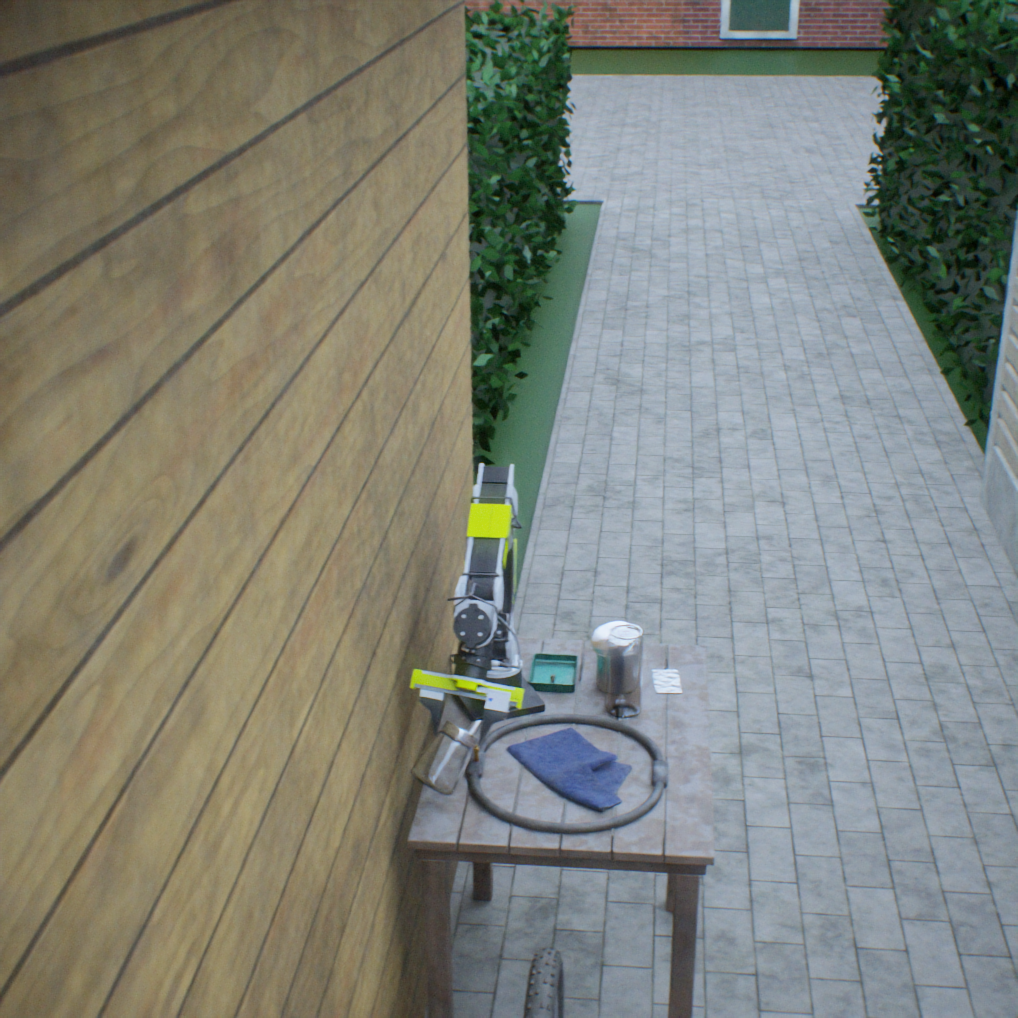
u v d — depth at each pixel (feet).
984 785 12.162
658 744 8.956
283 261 5.445
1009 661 14.028
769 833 11.587
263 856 5.466
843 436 19.504
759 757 12.566
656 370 22.078
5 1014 3.280
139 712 4.075
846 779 12.257
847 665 13.983
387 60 7.305
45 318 3.359
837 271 27.261
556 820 8.256
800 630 14.623
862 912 10.712
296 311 5.666
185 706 4.479
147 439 4.060
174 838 4.419
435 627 9.634
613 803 8.364
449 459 10.004
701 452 19.020
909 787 12.144
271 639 5.469
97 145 3.629
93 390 3.660
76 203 3.512
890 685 13.640
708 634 14.563
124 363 3.865
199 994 4.729
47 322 3.371
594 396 21.033
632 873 11.144
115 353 3.799
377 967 7.942
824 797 12.025
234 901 5.097
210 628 4.705
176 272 4.252
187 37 4.274
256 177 5.046
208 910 4.794
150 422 4.079
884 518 17.079
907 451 18.995
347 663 6.863
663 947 10.385
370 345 7.136
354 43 6.530
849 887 10.973
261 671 5.344
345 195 6.458
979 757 12.540
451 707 9.366
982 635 14.500
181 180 4.267
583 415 20.319
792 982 10.051
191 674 4.526
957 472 18.335
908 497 17.633
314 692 6.205
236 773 5.065
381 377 7.448
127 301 3.871
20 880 3.333
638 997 9.931
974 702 13.354
